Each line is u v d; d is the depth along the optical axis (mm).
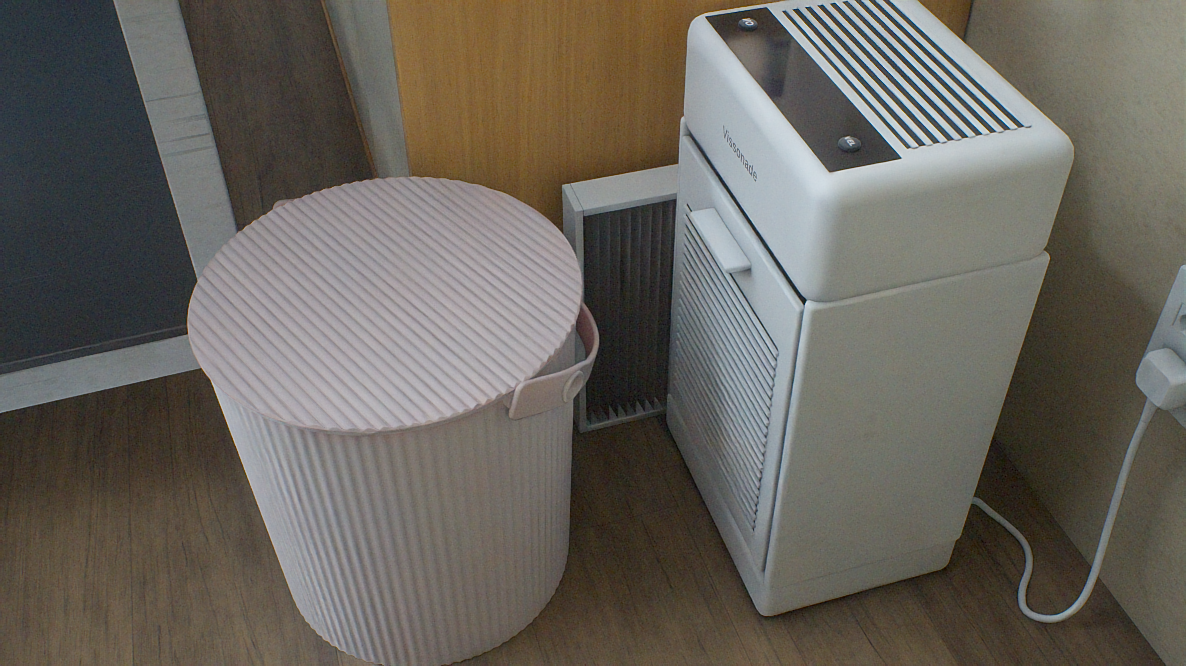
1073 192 1065
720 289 1000
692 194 1030
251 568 1161
